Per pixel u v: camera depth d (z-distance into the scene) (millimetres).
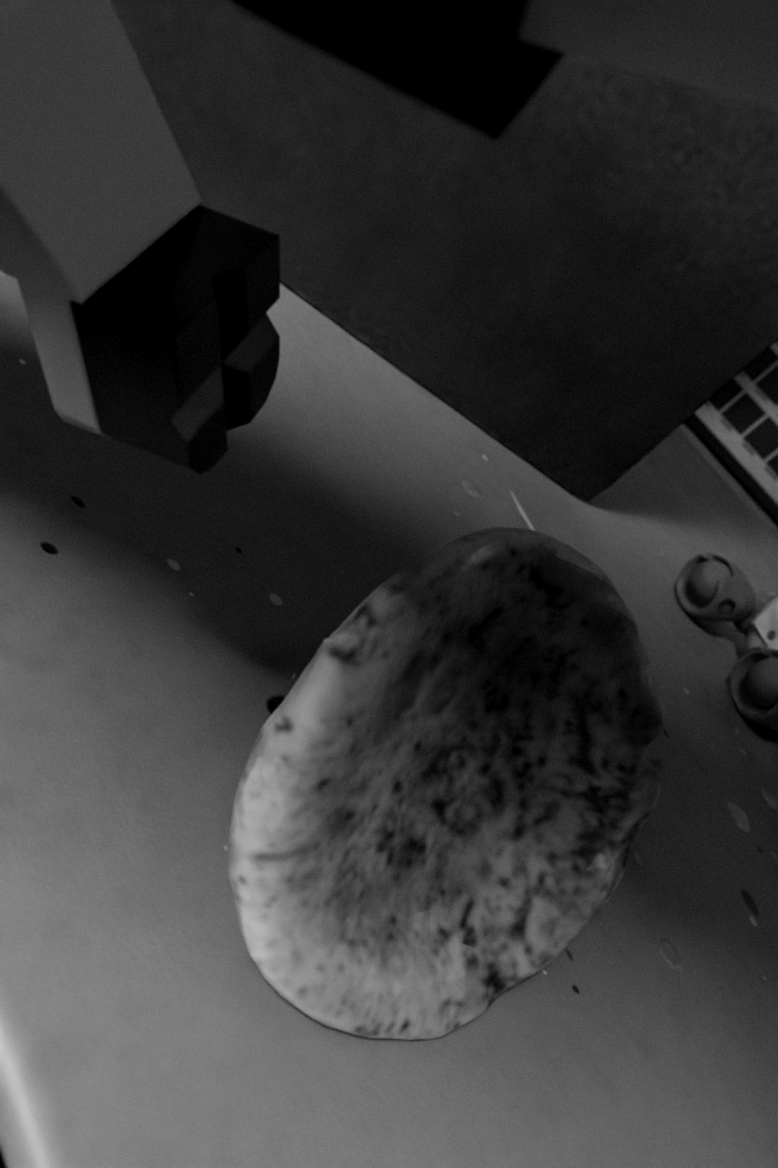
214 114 225
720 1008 160
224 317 74
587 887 115
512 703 111
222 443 81
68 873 90
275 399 202
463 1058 110
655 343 288
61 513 126
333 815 94
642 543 353
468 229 254
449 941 110
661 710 108
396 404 259
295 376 219
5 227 63
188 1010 89
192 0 209
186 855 102
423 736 103
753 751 273
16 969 81
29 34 62
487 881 114
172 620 127
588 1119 118
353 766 94
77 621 114
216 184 237
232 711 123
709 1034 152
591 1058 127
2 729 96
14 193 61
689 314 282
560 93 233
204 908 99
